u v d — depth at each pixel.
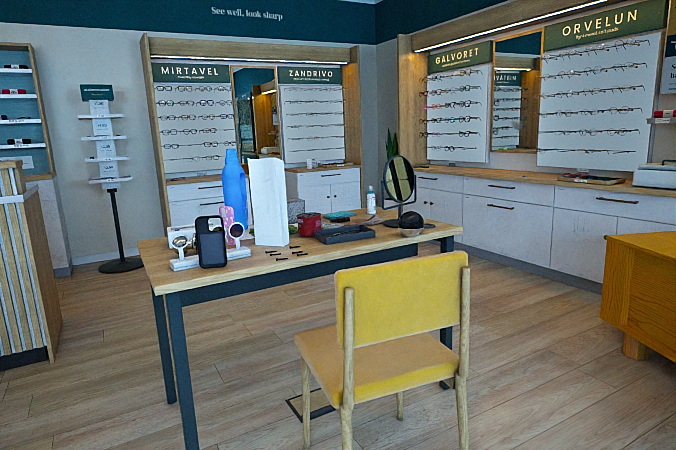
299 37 4.850
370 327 1.134
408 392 1.941
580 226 2.918
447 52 4.219
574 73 3.074
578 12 3.090
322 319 2.725
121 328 2.723
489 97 3.873
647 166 2.573
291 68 4.803
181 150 4.386
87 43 3.912
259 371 2.165
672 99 2.682
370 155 5.555
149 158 4.314
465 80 4.060
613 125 2.959
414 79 4.447
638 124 2.823
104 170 3.772
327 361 1.334
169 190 4.078
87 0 3.860
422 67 4.471
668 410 1.747
